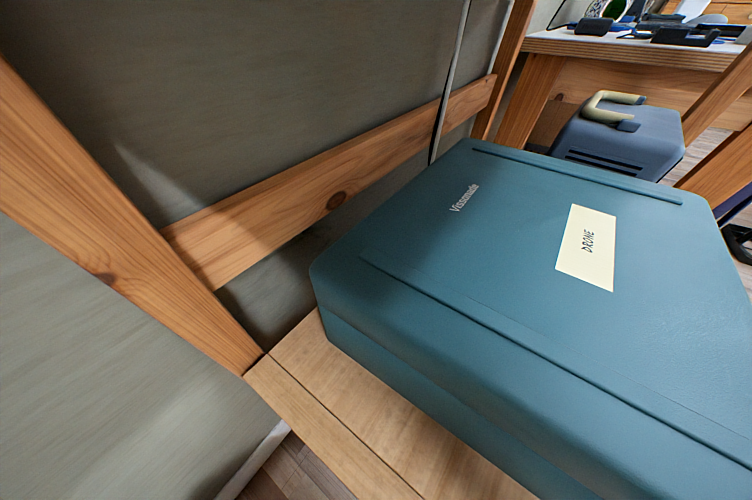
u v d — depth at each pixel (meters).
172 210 0.186
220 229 0.188
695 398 0.129
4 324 0.143
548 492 0.175
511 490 0.203
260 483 0.585
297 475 0.596
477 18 0.423
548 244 0.210
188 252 0.177
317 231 0.346
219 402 0.354
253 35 0.174
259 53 0.182
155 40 0.138
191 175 0.185
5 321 0.143
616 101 0.424
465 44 0.433
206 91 0.167
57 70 0.117
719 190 0.550
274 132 0.222
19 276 0.139
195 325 0.190
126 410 0.237
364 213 0.432
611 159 0.343
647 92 0.530
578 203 0.254
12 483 0.187
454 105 0.439
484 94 0.545
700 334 0.155
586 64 0.556
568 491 0.154
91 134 0.135
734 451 0.112
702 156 1.923
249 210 0.201
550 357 0.140
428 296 0.171
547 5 0.728
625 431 0.119
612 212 0.244
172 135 0.164
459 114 0.480
